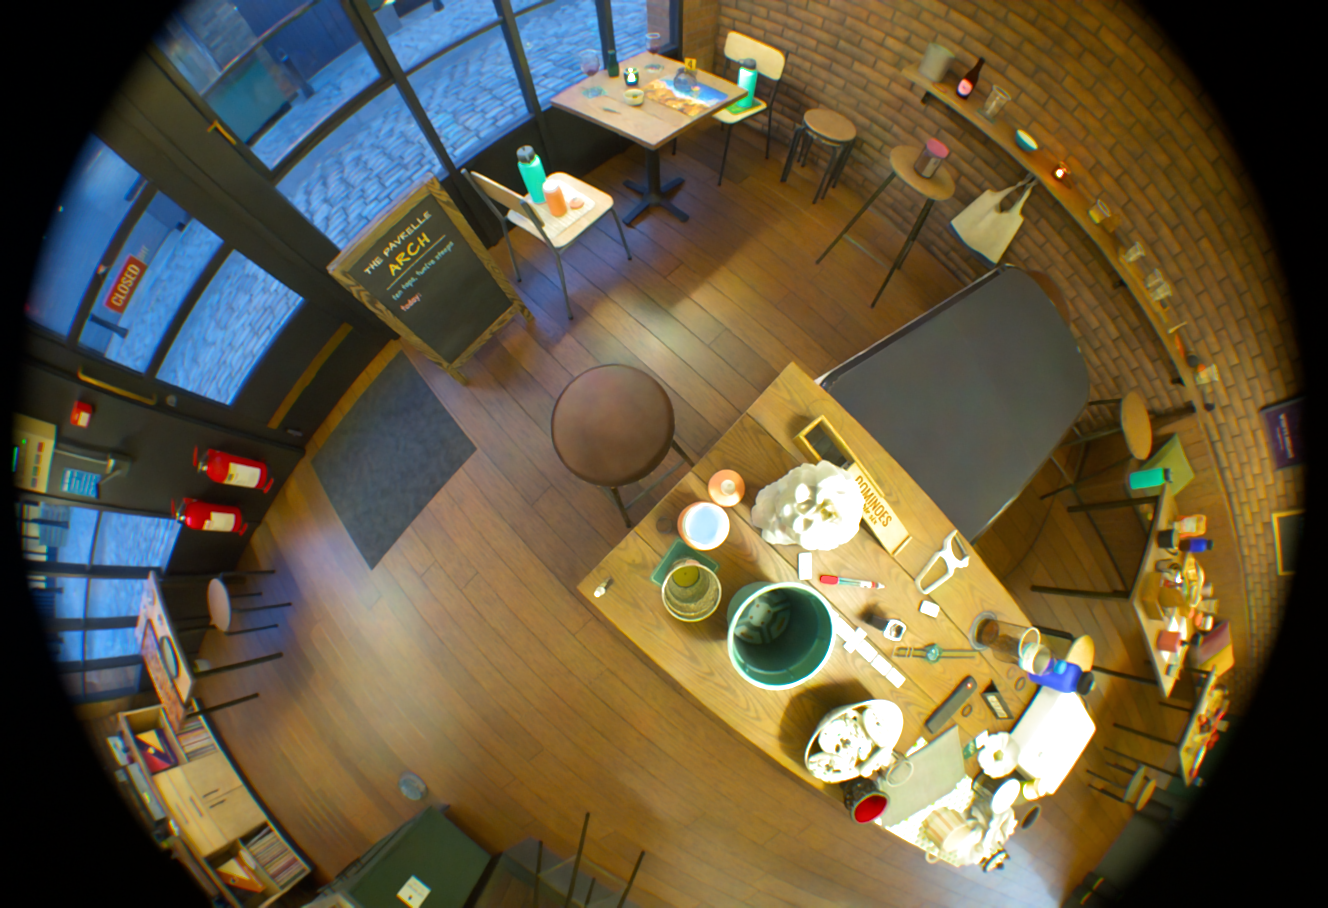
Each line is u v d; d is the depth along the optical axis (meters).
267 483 1.450
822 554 0.681
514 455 1.749
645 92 1.288
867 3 0.966
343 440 1.779
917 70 1.022
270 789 1.256
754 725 0.616
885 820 0.538
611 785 1.419
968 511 0.801
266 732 1.378
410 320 1.377
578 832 1.350
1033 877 0.927
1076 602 1.485
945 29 0.834
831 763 0.490
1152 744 1.036
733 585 0.674
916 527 0.684
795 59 1.515
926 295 1.894
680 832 1.349
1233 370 0.520
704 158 2.110
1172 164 0.412
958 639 0.630
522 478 1.727
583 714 1.503
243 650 1.504
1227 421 0.626
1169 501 0.872
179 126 0.340
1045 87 0.702
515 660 1.557
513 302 1.726
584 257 1.959
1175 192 0.471
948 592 0.653
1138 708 1.194
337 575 1.632
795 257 1.940
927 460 0.831
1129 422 0.950
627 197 2.044
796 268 1.925
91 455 0.487
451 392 1.820
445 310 1.481
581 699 1.519
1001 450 0.830
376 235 1.040
